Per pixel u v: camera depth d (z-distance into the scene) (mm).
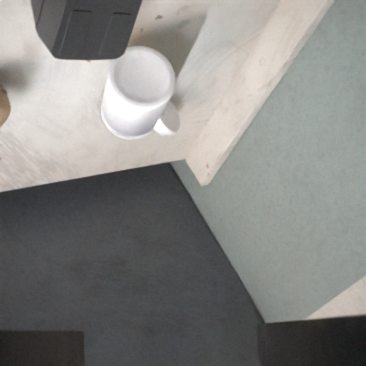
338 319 93
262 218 593
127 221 635
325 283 528
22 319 501
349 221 489
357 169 471
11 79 406
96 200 637
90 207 626
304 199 533
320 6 456
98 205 633
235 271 654
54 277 545
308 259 543
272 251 588
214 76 549
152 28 439
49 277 542
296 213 546
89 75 448
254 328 606
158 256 619
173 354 542
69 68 428
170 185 708
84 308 535
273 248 586
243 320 607
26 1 353
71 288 544
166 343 547
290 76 520
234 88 572
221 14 469
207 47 500
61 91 447
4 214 571
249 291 637
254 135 580
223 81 566
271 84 526
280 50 505
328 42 474
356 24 446
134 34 434
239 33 507
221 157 615
